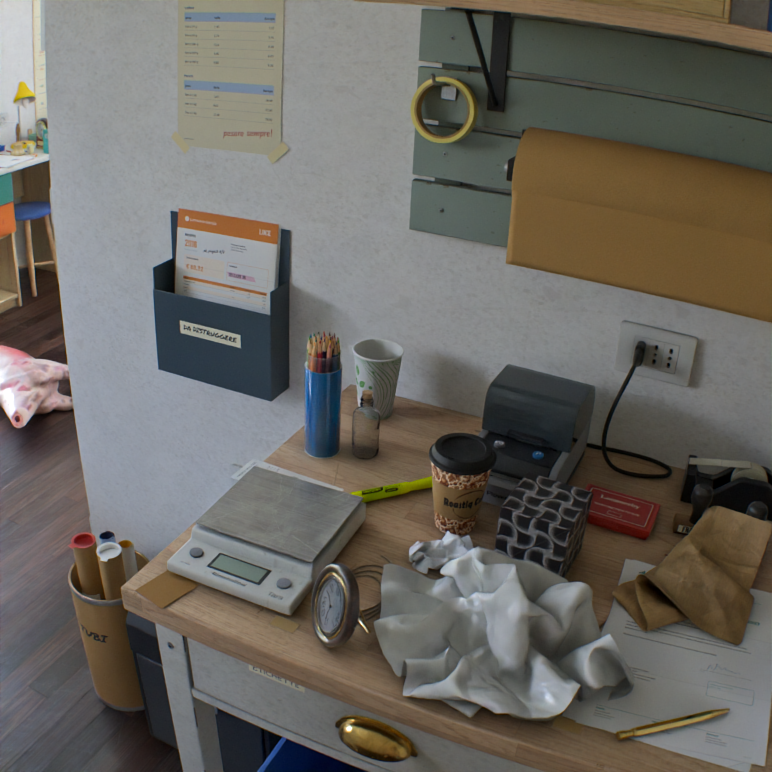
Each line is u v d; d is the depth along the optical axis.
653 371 1.209
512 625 0.835
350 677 0.858
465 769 0.877
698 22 0.788
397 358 1.299
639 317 1.196
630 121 1.063
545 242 1.044
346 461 1.237
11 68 4.034
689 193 0.941
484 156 1.171
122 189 1.509
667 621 0.926
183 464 1.723
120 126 1.455
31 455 2.817
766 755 0.750
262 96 1.310
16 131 3.853
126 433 1.765
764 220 0.910
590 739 0.785
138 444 1.761
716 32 0.784
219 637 0.911
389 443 1.288
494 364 1.328
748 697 0.825
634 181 0.966
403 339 1.381
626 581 1.010
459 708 0.813
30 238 4.014
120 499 1.865
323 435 1.224
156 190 1.476
